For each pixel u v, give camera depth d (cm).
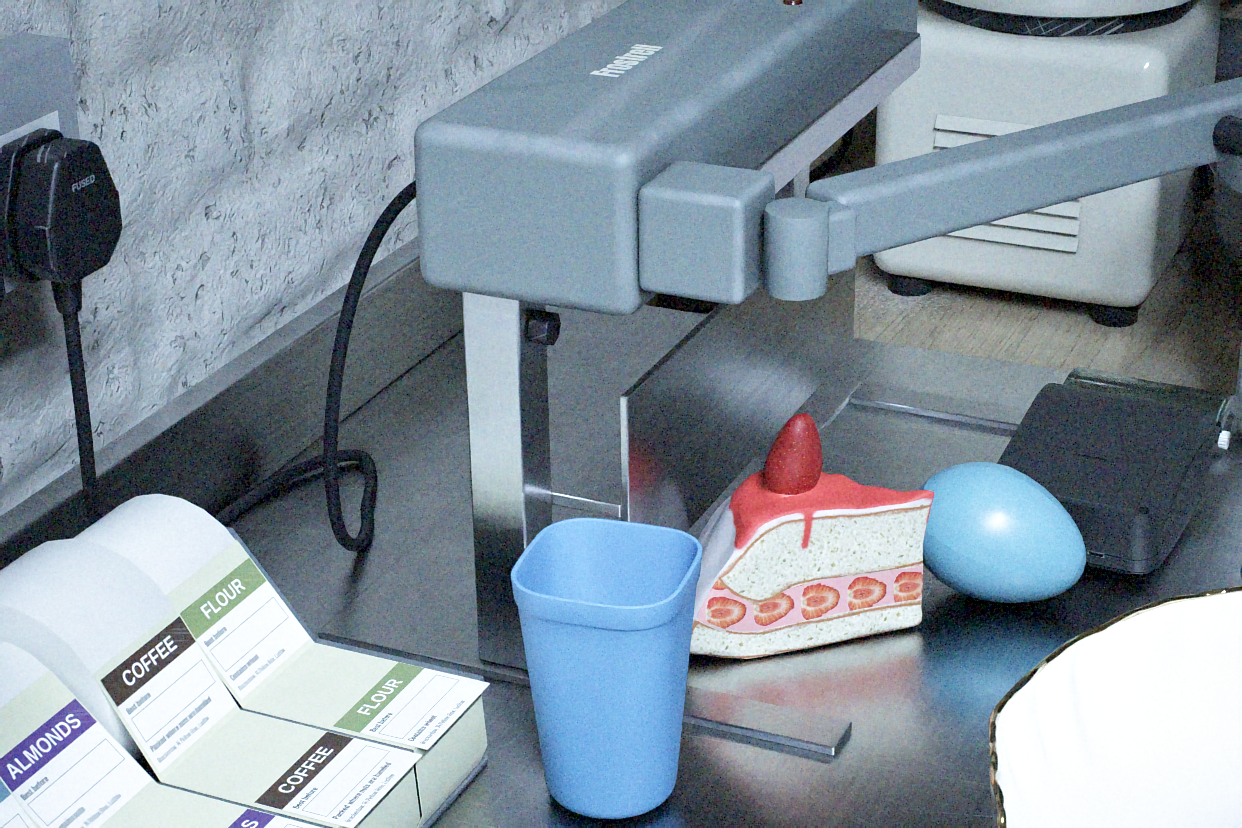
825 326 114.9
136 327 107.2
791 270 84.9
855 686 96.7
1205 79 144.9
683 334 130.8
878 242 88.5
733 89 93.2
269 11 113.3
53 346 100.9
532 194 86.9
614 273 86.8
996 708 81.4
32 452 100.8
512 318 90.7
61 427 102.4
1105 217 137.6
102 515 96.3
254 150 114.0
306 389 116.9
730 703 94.9
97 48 101.7
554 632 84.2
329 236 121.2
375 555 107.6
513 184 87.1
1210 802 86.8
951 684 96.7
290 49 115.4
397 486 114.0
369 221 124.8
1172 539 105.7
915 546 99.1
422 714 87.5
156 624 86.3
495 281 89.1
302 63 116.3
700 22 100.2
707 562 98.3
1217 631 89.1
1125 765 86.9
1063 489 104.2
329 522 110.7
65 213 87.9
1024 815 81.6
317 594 104.4
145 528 90.1
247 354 113.9
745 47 96.6
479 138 87.1
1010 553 99.5
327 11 118.0
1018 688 82.8
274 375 113.9
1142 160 95.2
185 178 108.4
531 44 139.5
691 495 101.4
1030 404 121.7
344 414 120.9
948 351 138.2
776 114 97.5
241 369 112.2
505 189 87.3
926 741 92.8
